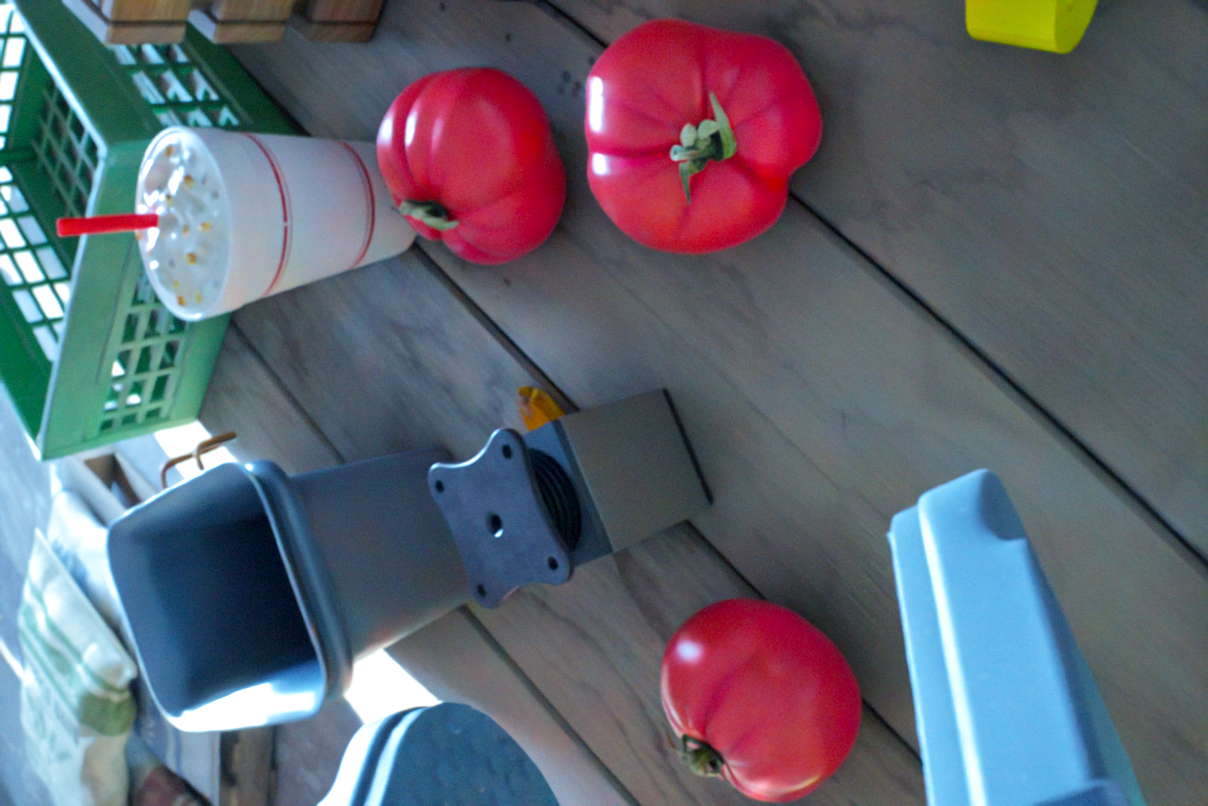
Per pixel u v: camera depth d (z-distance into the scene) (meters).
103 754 2.294
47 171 0.921
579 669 0.621
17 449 3.098
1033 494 0.436
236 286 0.528
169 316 0.723
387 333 0.662
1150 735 0.423
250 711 0.595
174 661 0.672
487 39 0.564
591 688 0.619
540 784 0.148
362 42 0.611
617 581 0.589
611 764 0.623
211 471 0.555
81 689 2.222
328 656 0.538
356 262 0.602
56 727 2.364
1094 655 0.432
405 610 0.588
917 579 0.100
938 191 0.434
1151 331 0.392
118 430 0.769
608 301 0.552
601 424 0.499
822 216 0.472
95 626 2.249
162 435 0.870
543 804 0.147
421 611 0.597
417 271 0.634
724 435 0.526
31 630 2.319
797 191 0.474
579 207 0.550
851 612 0.503
